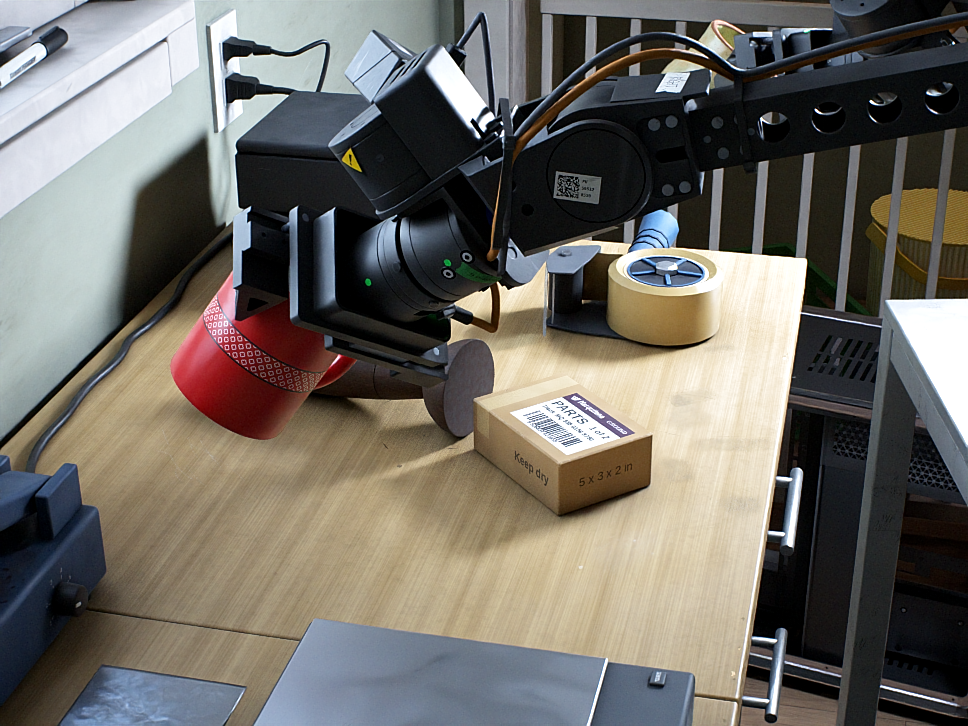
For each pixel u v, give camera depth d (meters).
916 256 3.195
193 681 1.016
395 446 1.285
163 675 1.022
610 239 3.802
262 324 0.932
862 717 1.906
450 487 1.228
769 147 0.794
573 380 1.286
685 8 2.508
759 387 1.371
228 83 1.699
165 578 1.120
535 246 0.810
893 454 1.747
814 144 0.789
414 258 0.849
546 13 2.568
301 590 1.107
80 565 1.070
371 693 0.933
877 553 1.804
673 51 0.777
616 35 3.586
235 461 1.266
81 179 1.418
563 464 1.171
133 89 1.465
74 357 1.438
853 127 0.782
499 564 1.133
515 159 0.792
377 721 0.910
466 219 0.825
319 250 0.883
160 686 1.012
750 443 1.285
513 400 1.256
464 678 0.945
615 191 0.790
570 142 0.783
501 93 2.560
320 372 0.964
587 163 0.786
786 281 1.571
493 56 2.536
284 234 0.900
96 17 1.436
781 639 1.570
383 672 0.951
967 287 3.166
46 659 1.038
